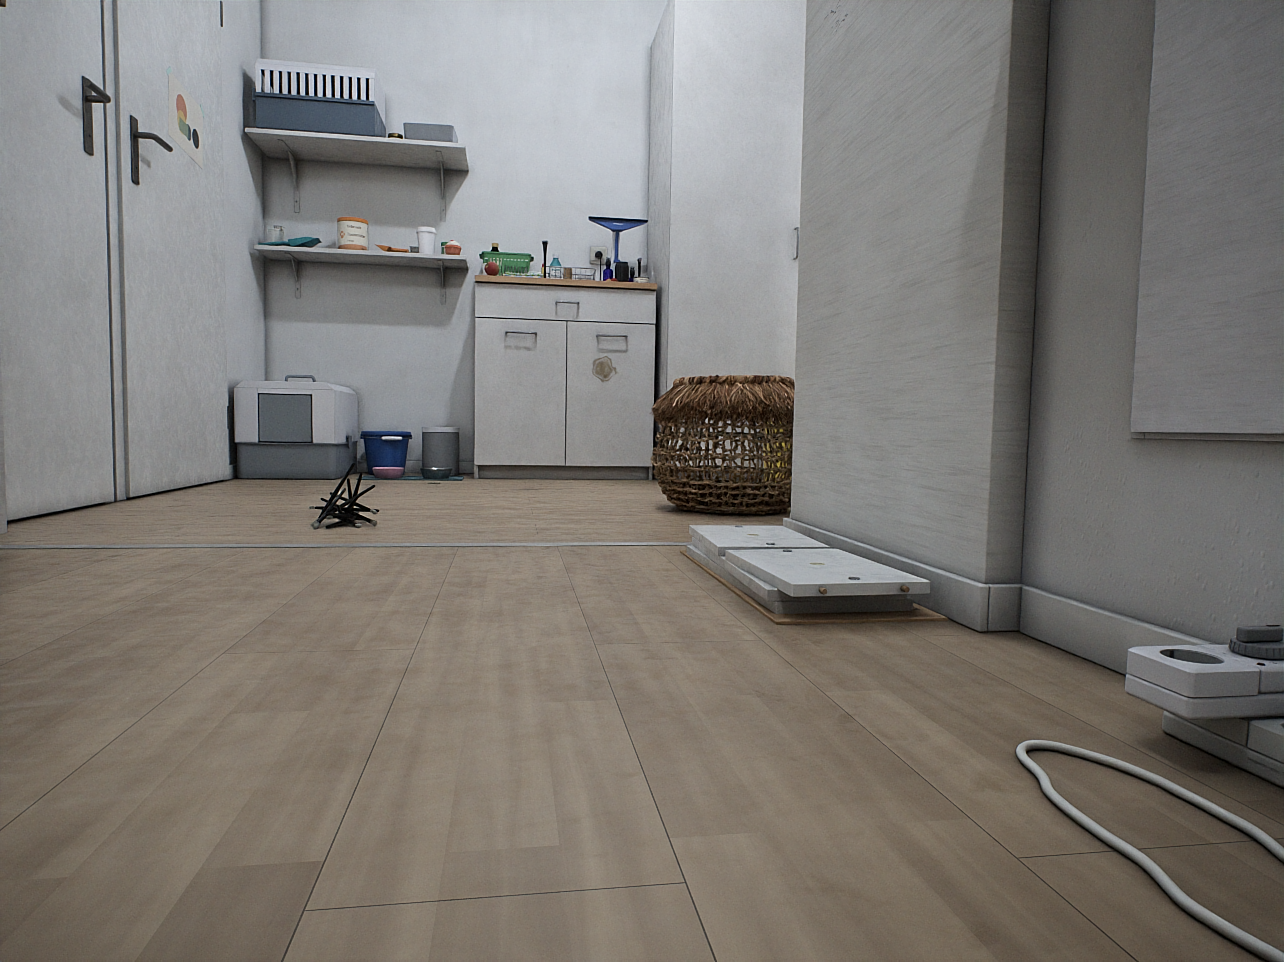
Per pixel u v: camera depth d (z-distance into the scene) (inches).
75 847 17.91
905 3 47.32
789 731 25.59
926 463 44.57
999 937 15.31
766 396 86.46
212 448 119.69
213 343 119.80
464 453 156.36
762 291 139.54
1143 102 31.98
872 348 51.33
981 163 39.54
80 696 27.60
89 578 47.84
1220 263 27.98
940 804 20.75
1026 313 38.40
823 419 59.29
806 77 63.20
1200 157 28.82
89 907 15.73
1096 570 34.37
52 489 77.93
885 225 49.66
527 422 141.15
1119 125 33.24
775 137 137.98
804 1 137.12
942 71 43.19
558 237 156.29
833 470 57.39
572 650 34.37
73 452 81.63
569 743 24.29
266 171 147.16
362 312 151.54
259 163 144.85
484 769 22.35
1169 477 30.59
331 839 18.46
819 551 50.06
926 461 44.57
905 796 21.17
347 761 22.71
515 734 24.92
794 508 65.21
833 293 57.61
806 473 62.62
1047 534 37.52
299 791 20.82
